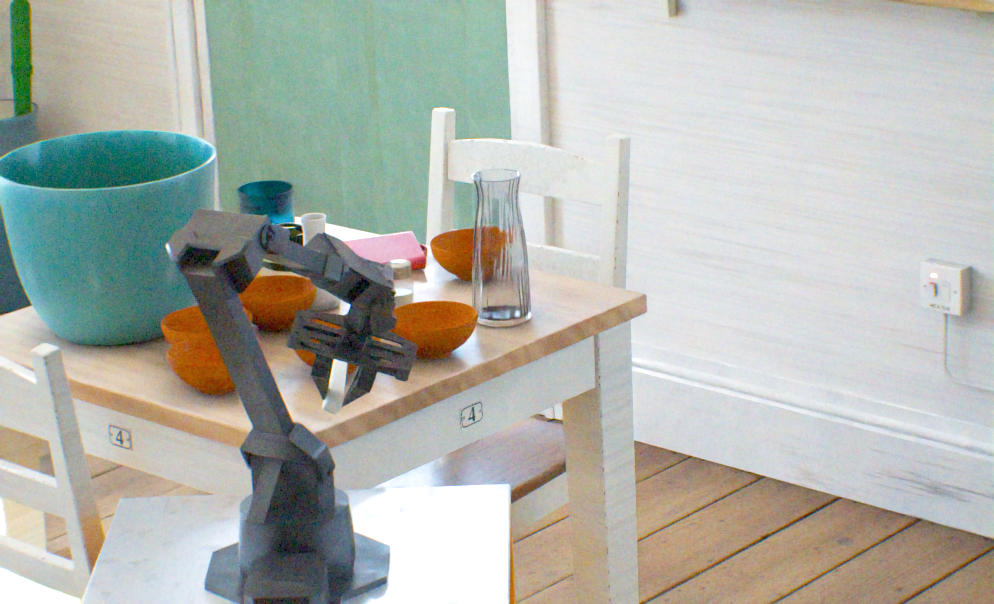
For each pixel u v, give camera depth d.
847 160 4.741
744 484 5.011
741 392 5.027
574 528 3.819
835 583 4.569
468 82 5.328
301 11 5.611
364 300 3.045
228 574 2.987
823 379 4.909
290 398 3.380
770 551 4.709
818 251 4.838
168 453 3.434
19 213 3.529
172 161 3.738
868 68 4.658
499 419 3.562
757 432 5.021
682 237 5.050
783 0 4.744
